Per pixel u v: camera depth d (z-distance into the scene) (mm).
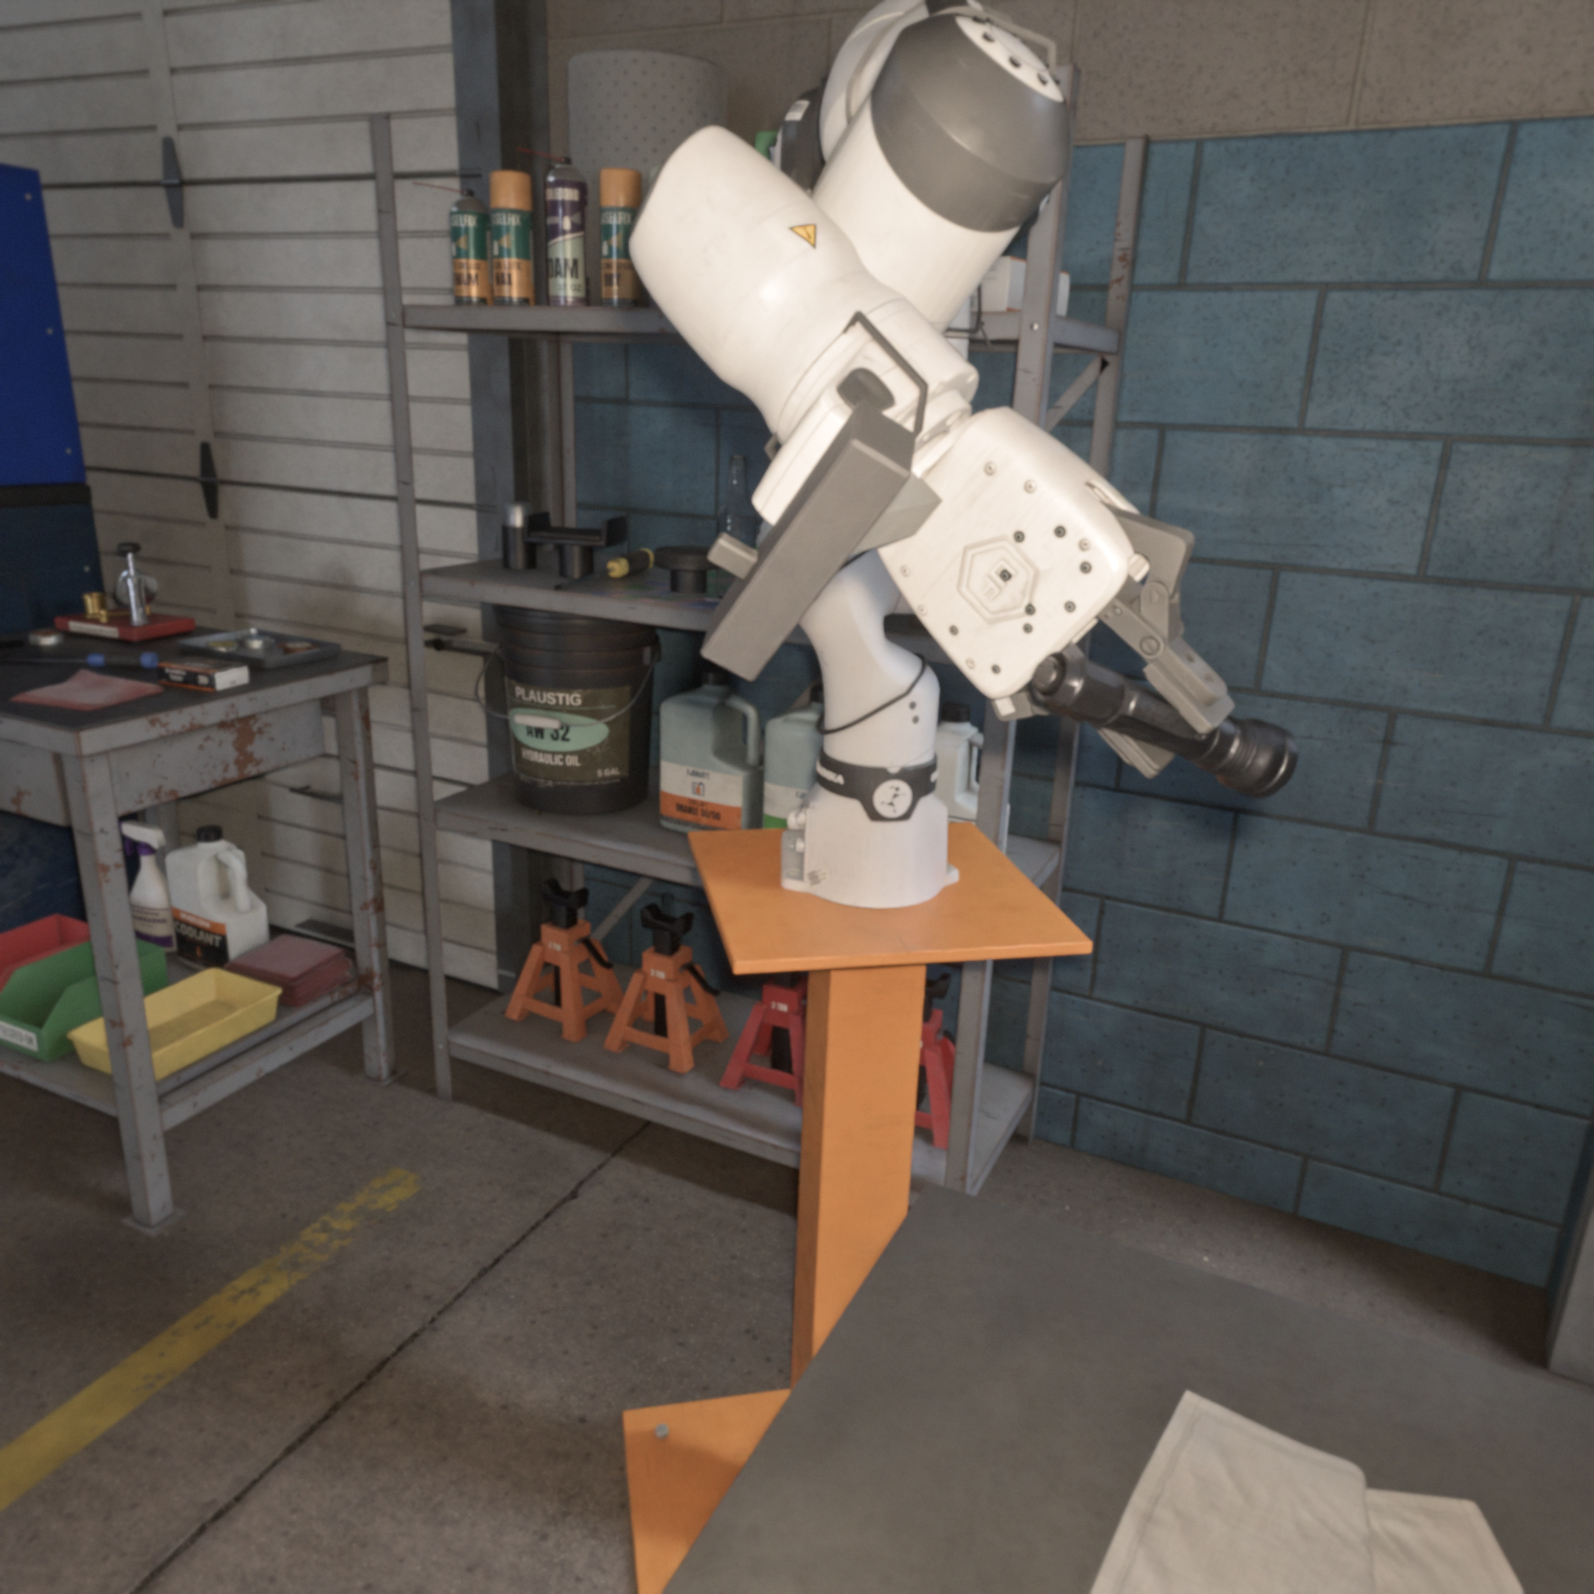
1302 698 1984
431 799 2257
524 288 1996
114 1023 1957
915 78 556
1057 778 2194
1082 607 538
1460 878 1950
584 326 1857
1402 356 1796
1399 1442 630
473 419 2476
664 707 2138
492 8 2185
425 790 2257
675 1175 2261
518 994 2494
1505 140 1679
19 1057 2155
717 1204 2186
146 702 1901
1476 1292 2051
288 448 2716
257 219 2581
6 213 2282
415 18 2292
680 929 2328
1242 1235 2163
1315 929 2070
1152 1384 659
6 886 2492
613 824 2221
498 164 2263
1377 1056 2083
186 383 2800
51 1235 2054
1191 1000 2199
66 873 2602
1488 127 1683
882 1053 1282
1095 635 2099
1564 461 1745
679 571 2020
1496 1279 2084
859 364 532
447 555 2606
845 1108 1295
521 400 2419
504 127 2254
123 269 2786
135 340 2830
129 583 2288
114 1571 1495
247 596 2897
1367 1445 627
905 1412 634
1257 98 1790
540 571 2208
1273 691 1997
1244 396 1900
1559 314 1704
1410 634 1888
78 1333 1851
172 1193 2166
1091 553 527
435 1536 1549
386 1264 2011
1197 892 2142
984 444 538
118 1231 2068
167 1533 1544
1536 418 1746
